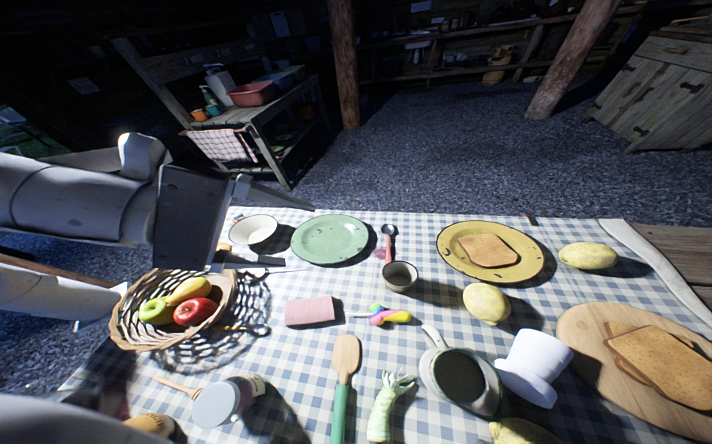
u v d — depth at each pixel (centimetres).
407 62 397.4
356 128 302.8
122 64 243.3
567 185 166.2
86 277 126.5
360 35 349.4
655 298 41.7
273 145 221.9
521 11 283.8
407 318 42.9
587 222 56.5
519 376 30.2
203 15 311.6
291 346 43.9
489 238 54.7
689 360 31.7
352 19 207.7
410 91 405.4
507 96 320.3
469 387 32.5
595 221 56.4
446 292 47.8
